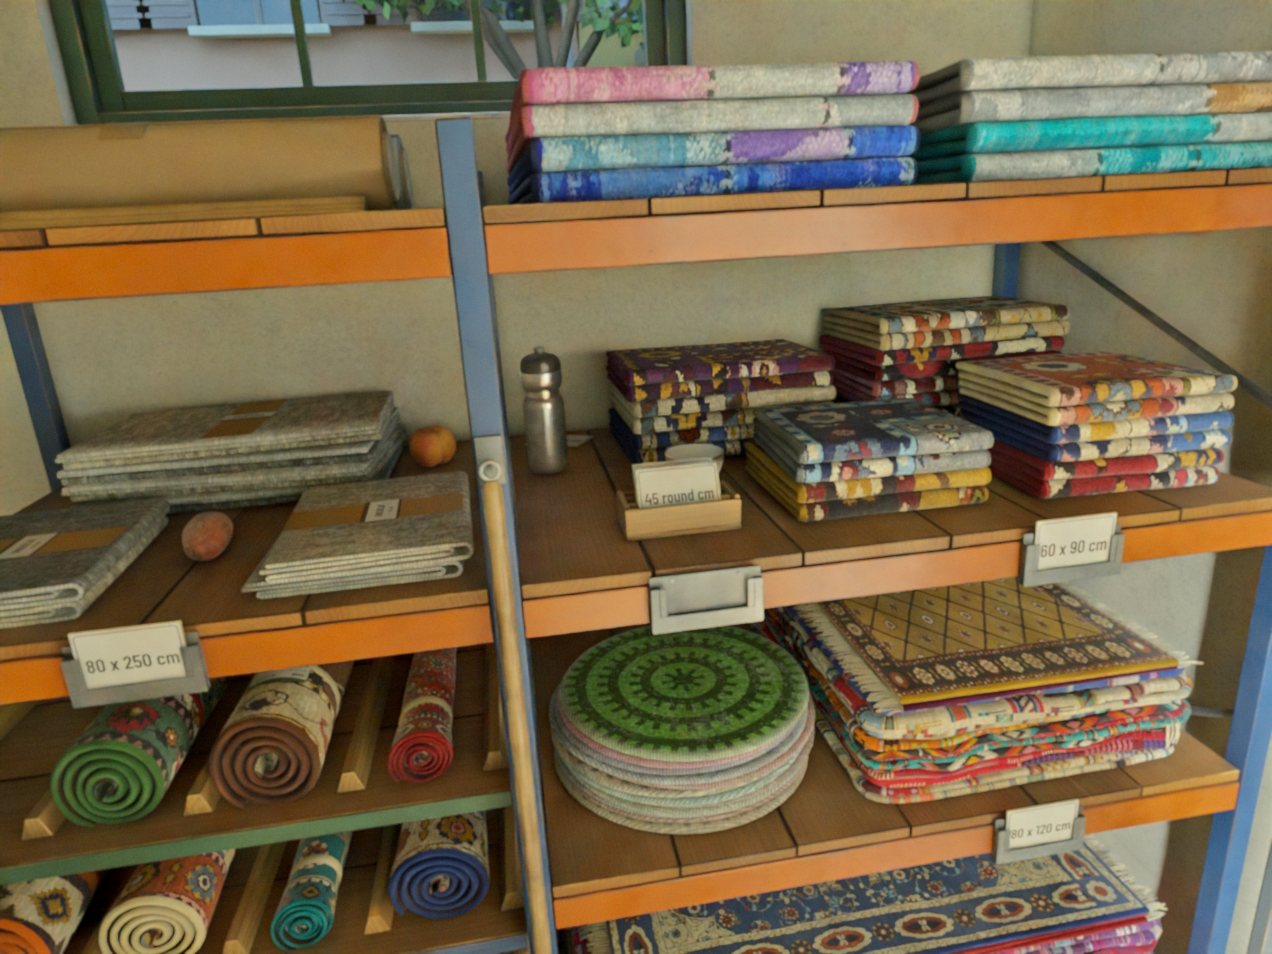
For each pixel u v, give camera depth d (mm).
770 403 1523
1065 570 1134
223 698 1369
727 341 1822
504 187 1653
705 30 1632
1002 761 1314
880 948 1396
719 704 1354
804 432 1233
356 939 1184
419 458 1547
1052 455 1198
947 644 1391
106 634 941
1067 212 1002
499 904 1232
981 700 1262
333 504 1233
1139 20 1453
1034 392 1221
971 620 1468
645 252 931
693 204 929
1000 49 1740
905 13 1687
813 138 995
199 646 966
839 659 1378
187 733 1167
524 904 1164
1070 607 1495
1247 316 1299
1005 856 1269
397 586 1043
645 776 1238
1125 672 1296
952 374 1593
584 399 1806
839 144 1004
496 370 941
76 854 1031
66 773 1048
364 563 1033
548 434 1455
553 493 1380
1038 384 1208
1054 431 1189
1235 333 1323
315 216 867
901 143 1019
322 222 870
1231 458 1354
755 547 1106
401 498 1241
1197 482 1240
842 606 1546
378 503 1218
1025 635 1406
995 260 1851
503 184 1651
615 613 1056
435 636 1023
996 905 1469
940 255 1848
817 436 1207
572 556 1109
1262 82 1077
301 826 1067
